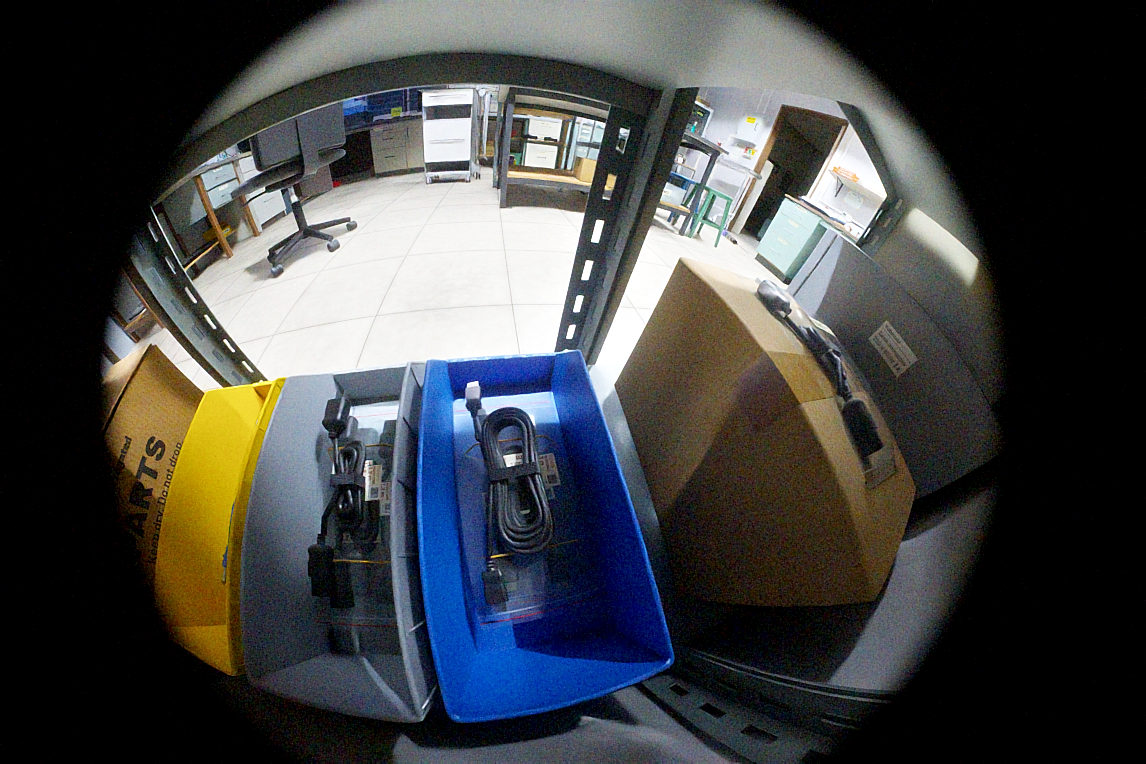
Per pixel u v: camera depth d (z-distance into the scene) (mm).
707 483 208
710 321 197
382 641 154
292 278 657
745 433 168
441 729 101
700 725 71
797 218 1338
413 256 796
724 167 2319
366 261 754
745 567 151
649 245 1238
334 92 60
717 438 198
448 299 660
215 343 162
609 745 81
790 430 128
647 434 314
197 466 109
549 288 762
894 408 160
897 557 98
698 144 992
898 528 73
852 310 208
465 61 77
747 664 122
